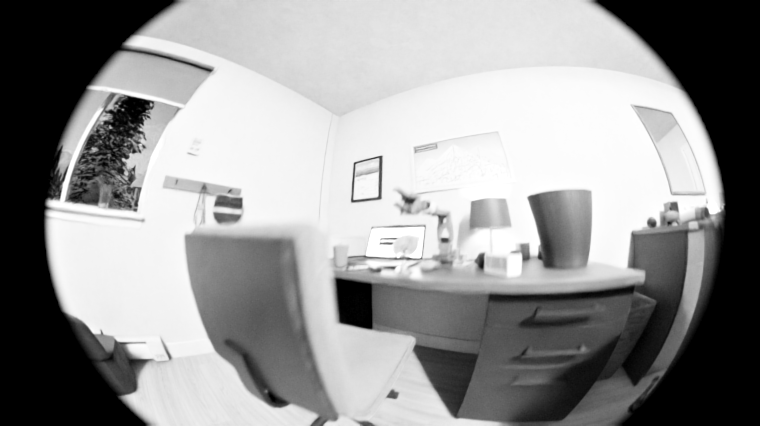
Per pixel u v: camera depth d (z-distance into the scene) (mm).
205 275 252
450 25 603
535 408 232
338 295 1067
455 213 1122
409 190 1300
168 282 591
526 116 901
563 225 448
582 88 622
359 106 1660
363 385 307
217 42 458
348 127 1720
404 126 1380
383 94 1474
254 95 1009
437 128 1233
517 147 943
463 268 667
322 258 201
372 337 578
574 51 432
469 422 328
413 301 1188
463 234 1084
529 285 359
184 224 724
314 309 196
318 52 880
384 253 1001
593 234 677
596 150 657
